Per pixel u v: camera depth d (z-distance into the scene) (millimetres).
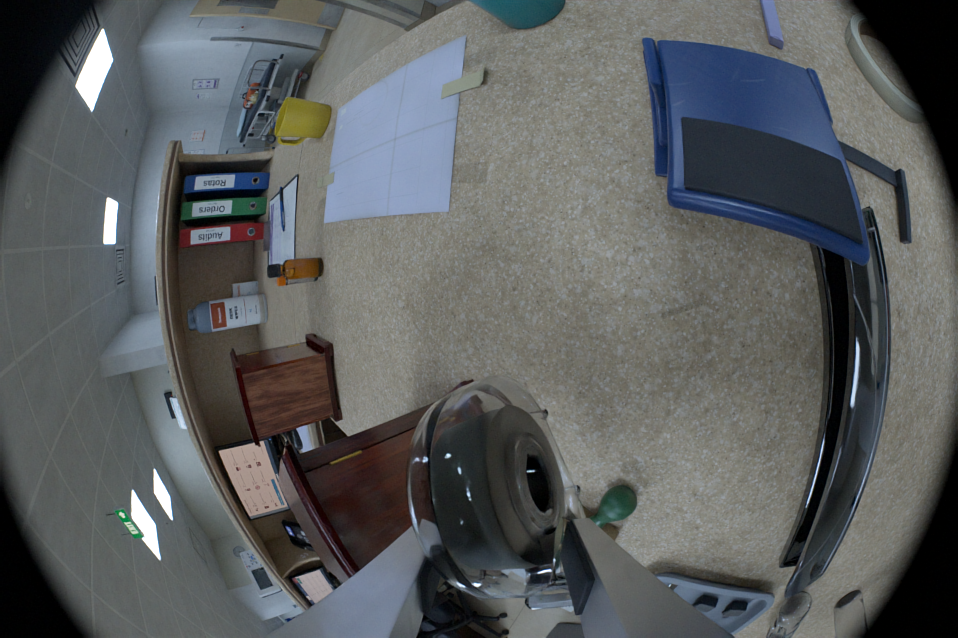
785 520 92
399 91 290
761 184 59
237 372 352
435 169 270
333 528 138
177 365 587
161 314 524
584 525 78
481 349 267
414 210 297
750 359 127
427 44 250
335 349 478
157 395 2488
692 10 76
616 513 169
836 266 68
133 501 1027
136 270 2440
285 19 1507
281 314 715
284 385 418
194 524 2650
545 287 218
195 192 570
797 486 91
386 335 363
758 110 57
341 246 416
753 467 122
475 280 260
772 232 105
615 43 134
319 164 457
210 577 1908
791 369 105
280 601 3031
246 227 745
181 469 2764
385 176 323
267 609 2757
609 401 197
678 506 162
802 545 65
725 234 129
